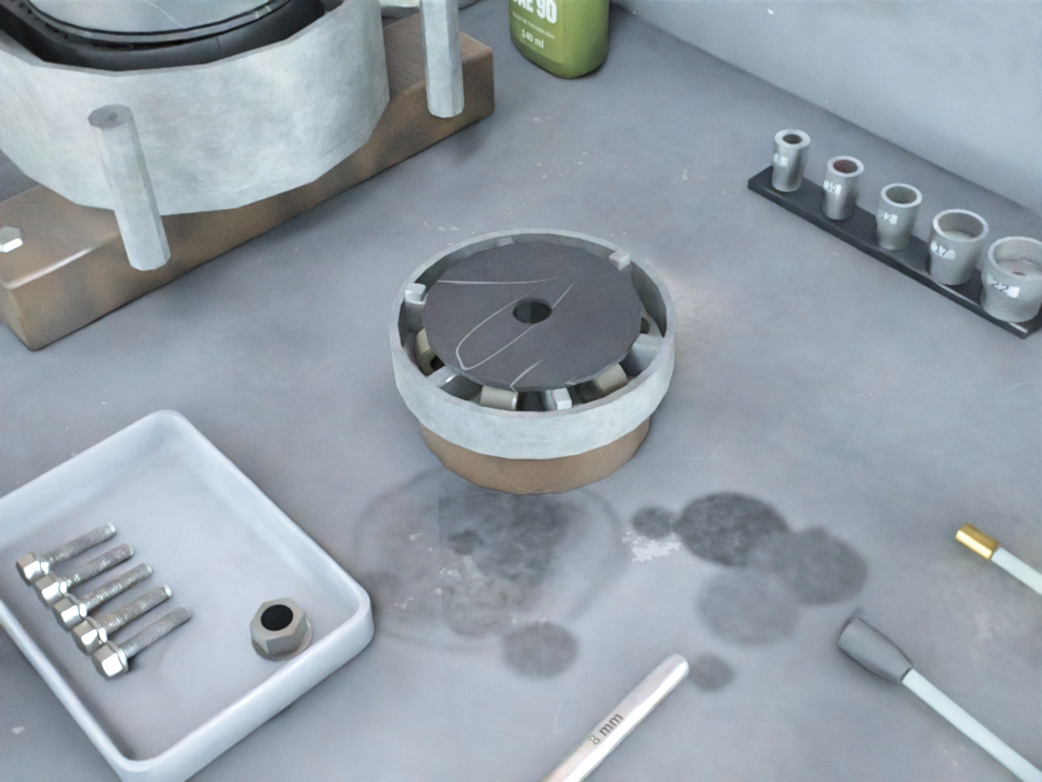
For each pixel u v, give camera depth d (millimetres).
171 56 581
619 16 801
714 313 607
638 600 494
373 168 685
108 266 601
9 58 570
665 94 738
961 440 548
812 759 446
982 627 482
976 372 576
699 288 620
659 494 531
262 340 602
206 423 565
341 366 588
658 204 667
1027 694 462
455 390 515
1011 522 516
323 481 540
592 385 509
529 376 502
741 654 476
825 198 643
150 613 492
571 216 662
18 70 571
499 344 515
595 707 462
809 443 548
